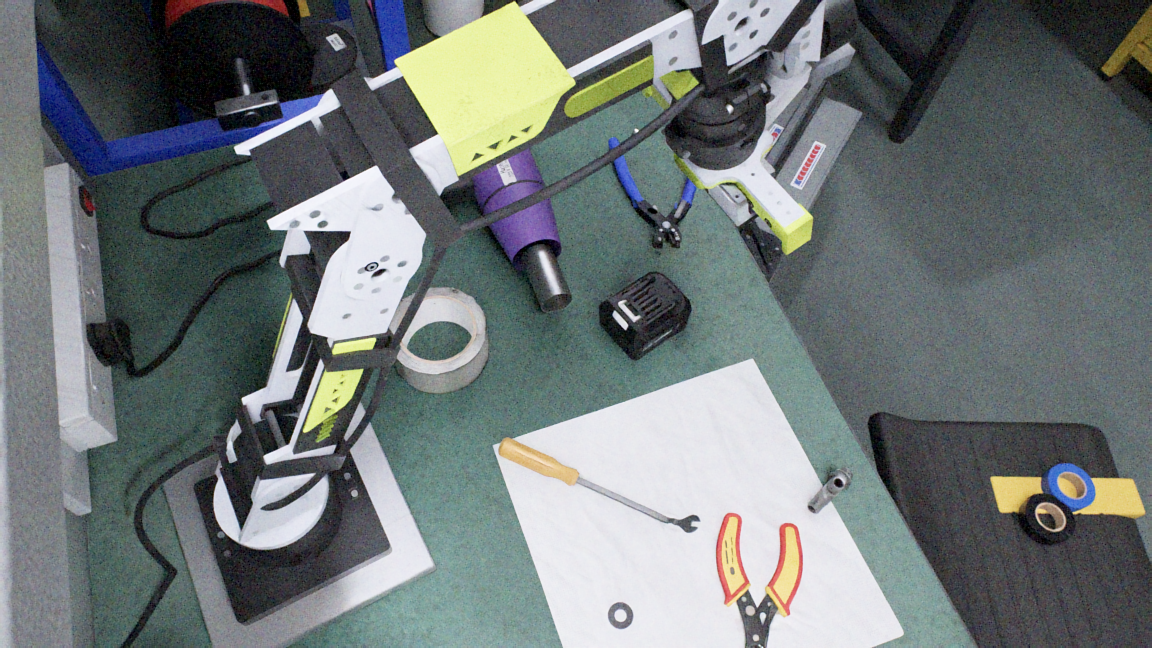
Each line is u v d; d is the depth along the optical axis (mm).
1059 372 1817
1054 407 1773
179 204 972
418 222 441
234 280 921
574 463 824
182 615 739
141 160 1061
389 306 509
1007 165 2125
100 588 748
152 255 934
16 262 105
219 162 1007
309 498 663
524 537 786
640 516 799
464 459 823
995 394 1784
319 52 1791
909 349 1833
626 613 749
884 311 1882
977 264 1960
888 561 787
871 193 2061
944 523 1014
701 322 915
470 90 425
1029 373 1813
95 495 791
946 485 1039
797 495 816
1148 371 1827
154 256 934
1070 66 2326
